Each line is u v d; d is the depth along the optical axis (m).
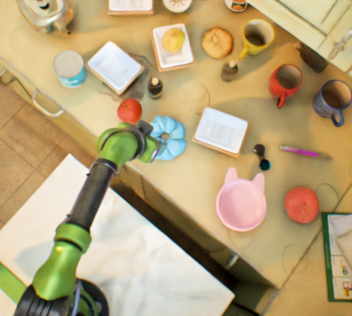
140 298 1.333
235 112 1.409
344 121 1.415
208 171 1.352
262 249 1.294
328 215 1.327
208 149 1.371
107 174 0.968
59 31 1.401
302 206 1.262
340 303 1.262
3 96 2.316
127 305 1.327
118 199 1.412
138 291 1.339
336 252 1.298
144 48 1.458
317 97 1.370
